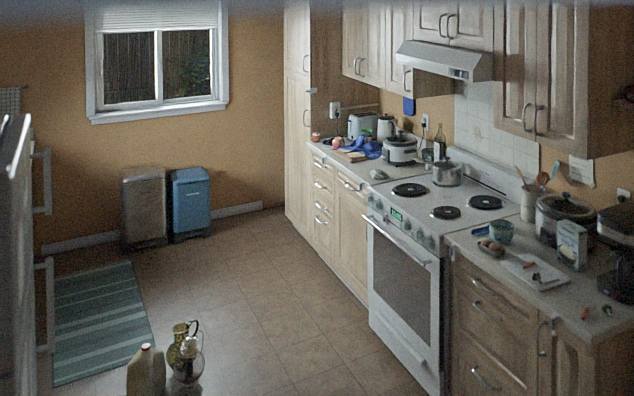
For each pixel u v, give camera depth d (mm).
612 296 2160
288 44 4708
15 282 1377
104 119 4552
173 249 4471
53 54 4368
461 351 2675
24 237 1659
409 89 3554
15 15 225
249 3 272
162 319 3556
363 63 4103
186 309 3662
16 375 1378
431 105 3936
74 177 4469
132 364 2857
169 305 3707
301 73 4451
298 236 4694
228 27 5039
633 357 2093
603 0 2356
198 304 3718
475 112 3495
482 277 2533
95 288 3902
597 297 2192
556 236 2538
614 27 2397
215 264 4237
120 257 4344
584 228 2405
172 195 4589
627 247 2125
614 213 2236
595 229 2493
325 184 4085
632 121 2479
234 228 4845
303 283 3973
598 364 1998
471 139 3536
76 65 4449
